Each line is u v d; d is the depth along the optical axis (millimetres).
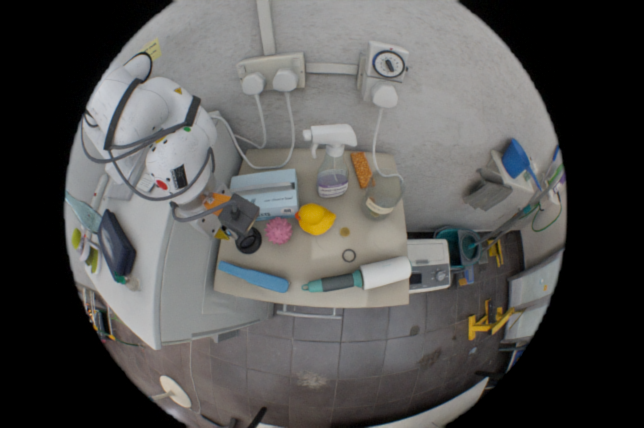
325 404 731
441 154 535
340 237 450
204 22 178
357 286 372
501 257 1033
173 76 297
